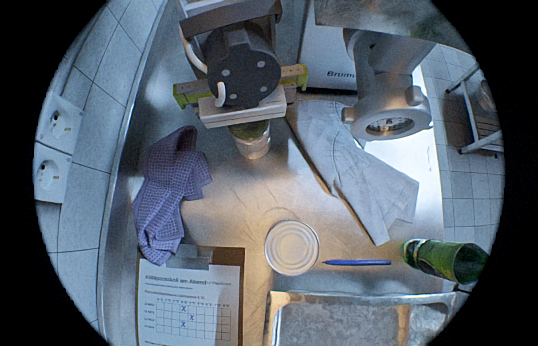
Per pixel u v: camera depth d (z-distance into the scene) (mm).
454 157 1355
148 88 459
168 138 430
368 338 356
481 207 1269
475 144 1198
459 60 1553
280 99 207
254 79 169
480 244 1210
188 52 153
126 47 395
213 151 446
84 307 297
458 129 1403
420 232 400
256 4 131
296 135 440
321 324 366
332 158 426
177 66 499
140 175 437
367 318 365
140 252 399
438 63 1538
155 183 420
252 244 403
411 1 115
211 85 162
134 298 380
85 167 325
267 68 161
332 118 455
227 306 374
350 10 133
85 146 323
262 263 394
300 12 324
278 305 288
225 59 143
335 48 339
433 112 1435
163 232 398
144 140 455
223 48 144
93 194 346
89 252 332
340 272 388
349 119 251
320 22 146
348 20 141
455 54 1568
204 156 435
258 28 158
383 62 228
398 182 418
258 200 421
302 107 462
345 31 289
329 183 410
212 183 431
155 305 374
